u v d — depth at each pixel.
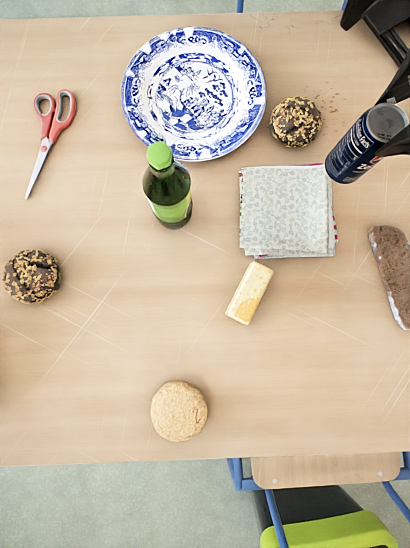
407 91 0.380
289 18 0.627
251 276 0.503
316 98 0.605
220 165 0.586
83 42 0.619
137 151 0.589
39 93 0.604
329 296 0.555
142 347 0.542
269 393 0.533
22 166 0.584
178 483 1.217
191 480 1.218
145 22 0.625
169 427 0.496
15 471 1.220
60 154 0.588
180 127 0.588
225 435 0.524
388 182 0.583
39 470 1.221
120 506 1.205
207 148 0.569
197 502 1.208
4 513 1.200
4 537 1.189
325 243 0.539
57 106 0.588
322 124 0.598
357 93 0.607
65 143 0.591
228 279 0.558
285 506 0.958
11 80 0.607
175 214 0.463
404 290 0.543
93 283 0.556
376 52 0.618
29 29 0.622
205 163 0.587
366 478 0.794
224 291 0.555
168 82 0.600
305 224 0.554
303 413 0.529
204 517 1.201
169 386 0.510
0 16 1.481
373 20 0.598
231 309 0.497
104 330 0.546
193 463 1.226
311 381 0.536
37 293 0.520
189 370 0.537
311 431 0.525
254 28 0.624
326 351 0.542
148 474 1.220
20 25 0.623
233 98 0.596
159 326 0.547
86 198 0.577
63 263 0.561
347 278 0.559
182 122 0.589
